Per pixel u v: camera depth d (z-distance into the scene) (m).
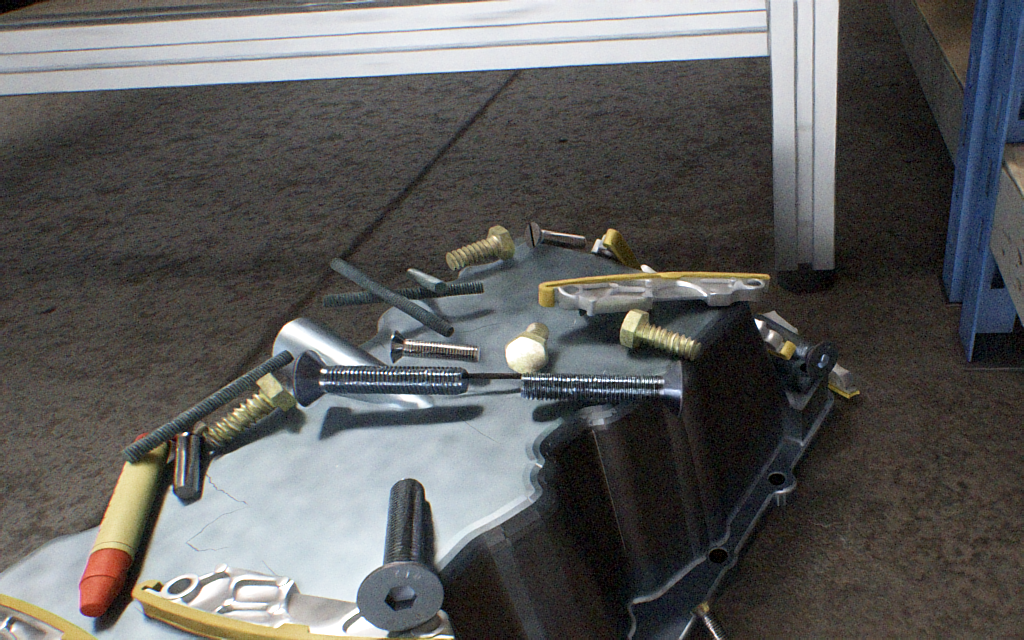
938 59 0.629
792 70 0.512
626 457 0.338
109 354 0.618
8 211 0.879
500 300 0.400
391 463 0.306
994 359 0.523
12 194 0.921
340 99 1.134
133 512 0.279
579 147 0.906
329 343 0.348
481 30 0.524
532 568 0.287
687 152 0.869
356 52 0.532
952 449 0.462
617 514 0.351
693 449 0.363
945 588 0.384
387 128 1.013
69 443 0.530
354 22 0.519
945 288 0.598
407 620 0.232
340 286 0.679
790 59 0.508
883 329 0.566
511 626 0.290
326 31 0.524
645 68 1.146
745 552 0.410
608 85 1.092
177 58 0.555
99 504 0.479
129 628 0.251
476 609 0.273
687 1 0.492
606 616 0.326
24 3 2.058
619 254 0.423
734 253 0.674
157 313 0.665
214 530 0.284
